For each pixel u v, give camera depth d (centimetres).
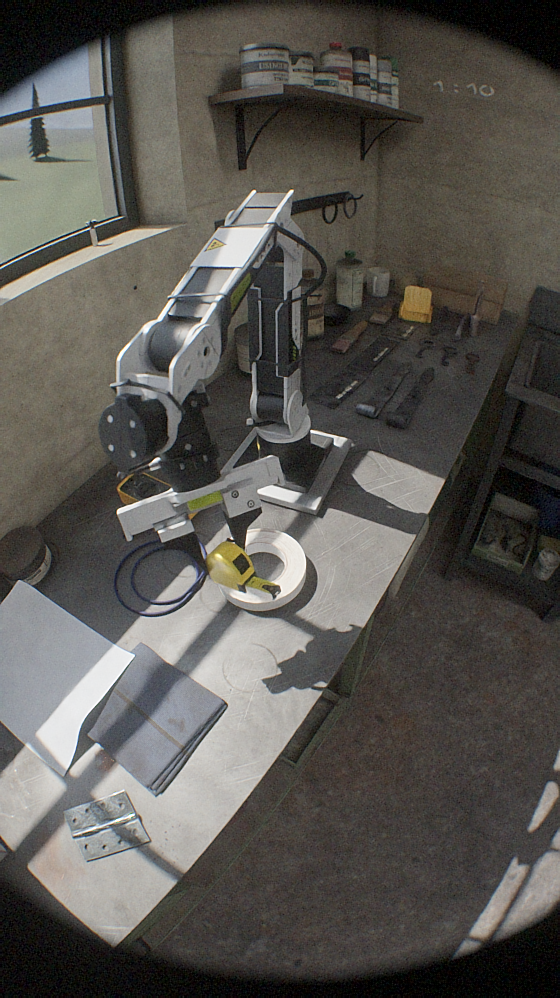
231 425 92.2
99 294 68.2
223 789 43.4
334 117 97.0
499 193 114.5
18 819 36.3
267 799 98.7
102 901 30.2
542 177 101.2
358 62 73.4
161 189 74.1
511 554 154.4
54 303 60.9
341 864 94.5
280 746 47.6
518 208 114.4
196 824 39.8
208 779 44.3
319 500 74.1
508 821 97.7
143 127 64.1
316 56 75.9
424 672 140.7
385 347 114.9
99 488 80.1
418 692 135.5
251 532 68.6
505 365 158.3
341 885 89.0
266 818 95.0
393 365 108.8
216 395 100.6
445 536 182.8
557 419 106.1
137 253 71.0
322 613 61.1
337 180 114.2
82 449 79.5
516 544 157.6
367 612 60.9
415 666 142.6
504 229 122.9
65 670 53.7
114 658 55.3
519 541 158.5
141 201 78.7
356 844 99.2
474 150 107.7
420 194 130.8
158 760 45.0
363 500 76.2
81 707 48.3
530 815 97.5
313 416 93.5
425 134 112.2
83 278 63.6
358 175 122.7
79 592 63.5
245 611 61.6
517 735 119.5
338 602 62.3
